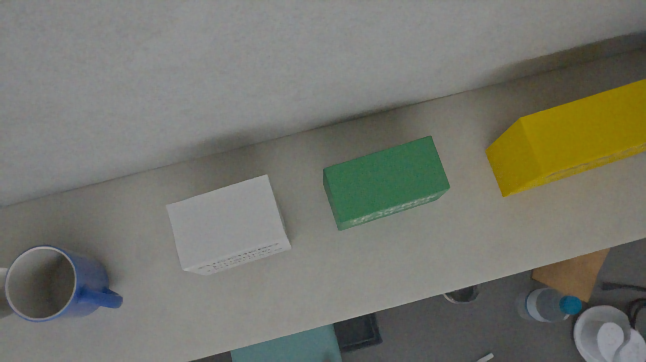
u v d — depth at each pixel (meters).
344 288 0.670
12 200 0.680
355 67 0.556
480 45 0.584
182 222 0.568
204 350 0.655
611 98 0.587
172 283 0.672
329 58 0.519
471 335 1.158
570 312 0.963
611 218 0.689
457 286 0.671
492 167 0.698
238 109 0.584
